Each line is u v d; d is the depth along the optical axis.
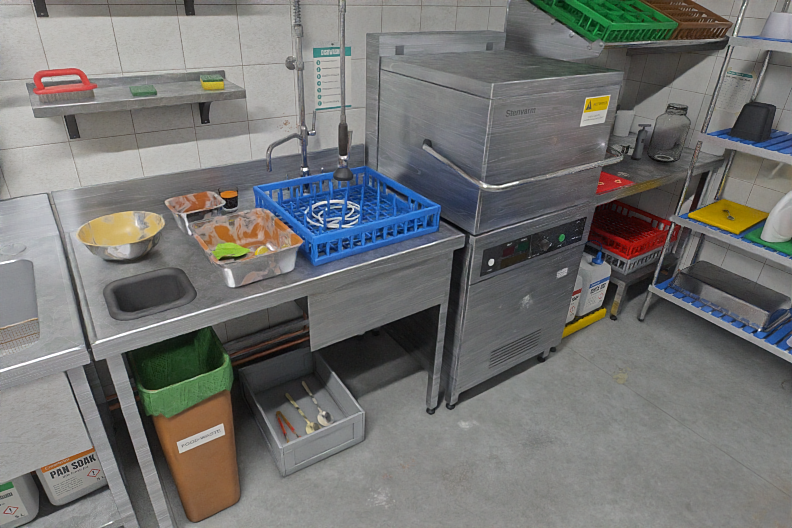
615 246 2.958
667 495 1.931
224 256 1.570
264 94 1.922
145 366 1.835
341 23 1.548
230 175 1.962
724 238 2.440
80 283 1.443
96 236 1.596
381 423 2.200
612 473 2.013
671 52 2.853
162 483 1.900
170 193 1.861
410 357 2.591
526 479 1.975
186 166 1.871
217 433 1.617
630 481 1.982
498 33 2.299
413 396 2.350
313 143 2.127
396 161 2.097
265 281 1.492
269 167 1.812
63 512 1.528
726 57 2.240
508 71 1.770
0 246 1.618
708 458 2.092
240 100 1.881
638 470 2.029
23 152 1.568
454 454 2.069
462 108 1.690
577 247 2.226
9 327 1.574
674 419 2.278
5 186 1.579
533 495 1.914
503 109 1.623
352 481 1.940
